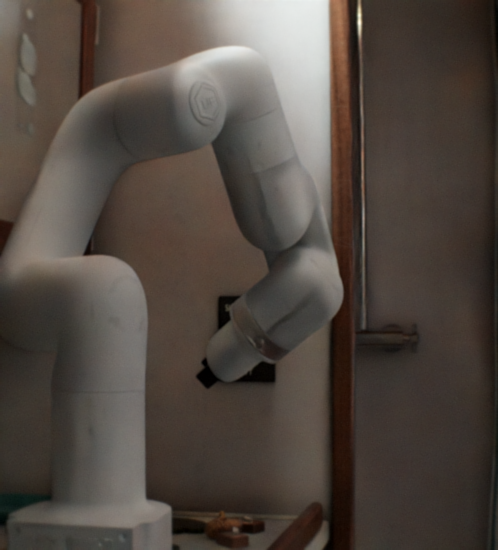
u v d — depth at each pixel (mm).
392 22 1969
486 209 1910
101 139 931
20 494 1251
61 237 918
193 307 1240
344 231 1190
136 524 753
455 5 1943
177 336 1243
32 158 1085
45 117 1120
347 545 1169
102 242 1271
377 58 1971
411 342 1872
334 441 1180
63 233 920
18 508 1227
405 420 1922
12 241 897
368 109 1970
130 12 1280
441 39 1945
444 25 1946
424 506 1904
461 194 1922
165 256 1252
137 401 812
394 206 1949
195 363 1236
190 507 1227
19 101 1051
